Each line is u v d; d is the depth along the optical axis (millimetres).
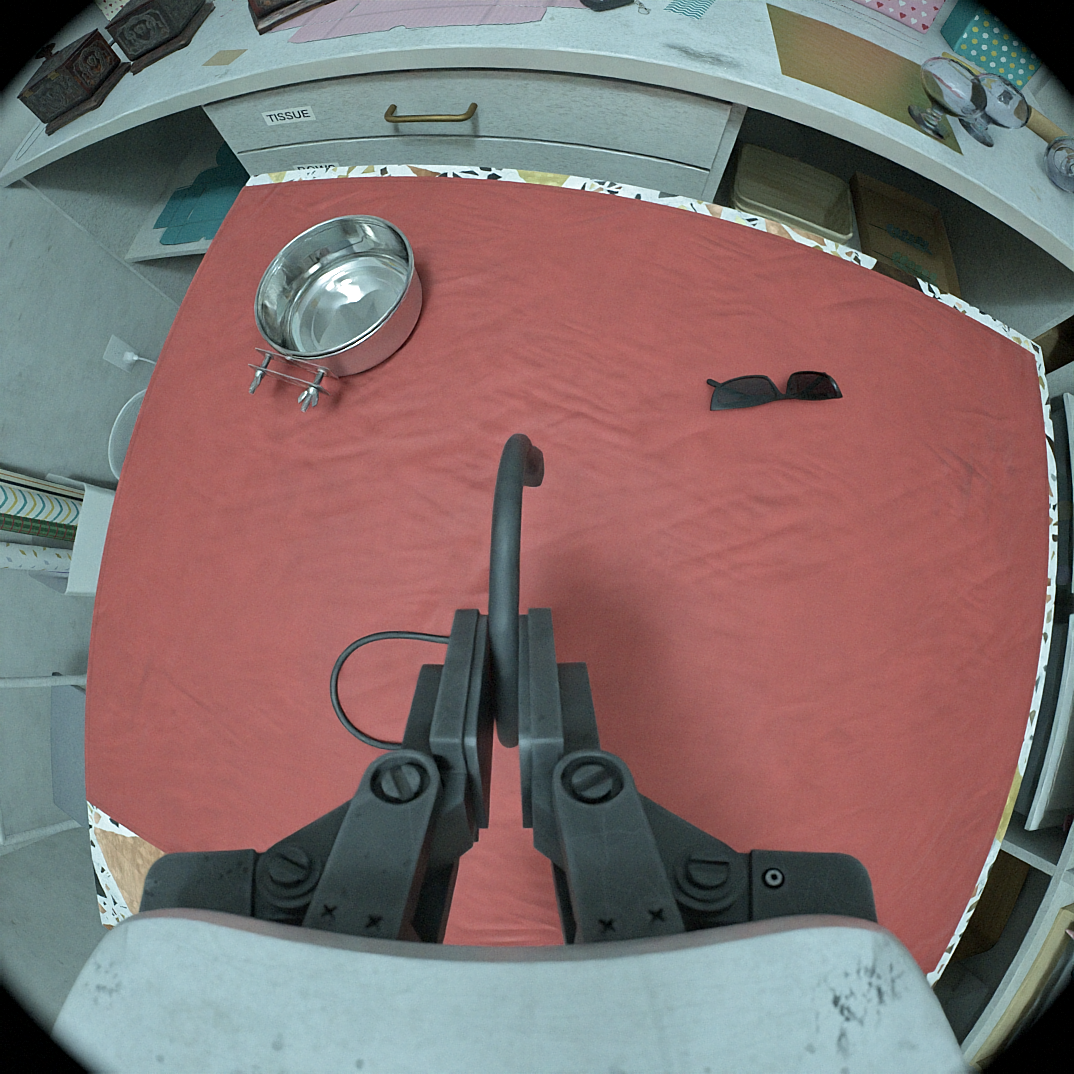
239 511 420
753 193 720
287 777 389
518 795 382
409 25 356
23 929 462
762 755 377
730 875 54
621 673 391
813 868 54
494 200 450
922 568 389
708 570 398
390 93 429
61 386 801
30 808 743
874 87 330
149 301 1006
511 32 347
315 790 387
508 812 380
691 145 449
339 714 389
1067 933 279
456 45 348
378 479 417
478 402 422
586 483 410
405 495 415
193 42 397
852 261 430
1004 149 320
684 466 409
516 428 418
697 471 408
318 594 408
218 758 393
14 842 520
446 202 452
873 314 420
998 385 406
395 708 394
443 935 63
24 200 507
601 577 401
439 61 370
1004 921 500
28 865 643
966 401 406
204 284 456
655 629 394
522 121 464
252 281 452
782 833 366
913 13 328
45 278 652
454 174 458
